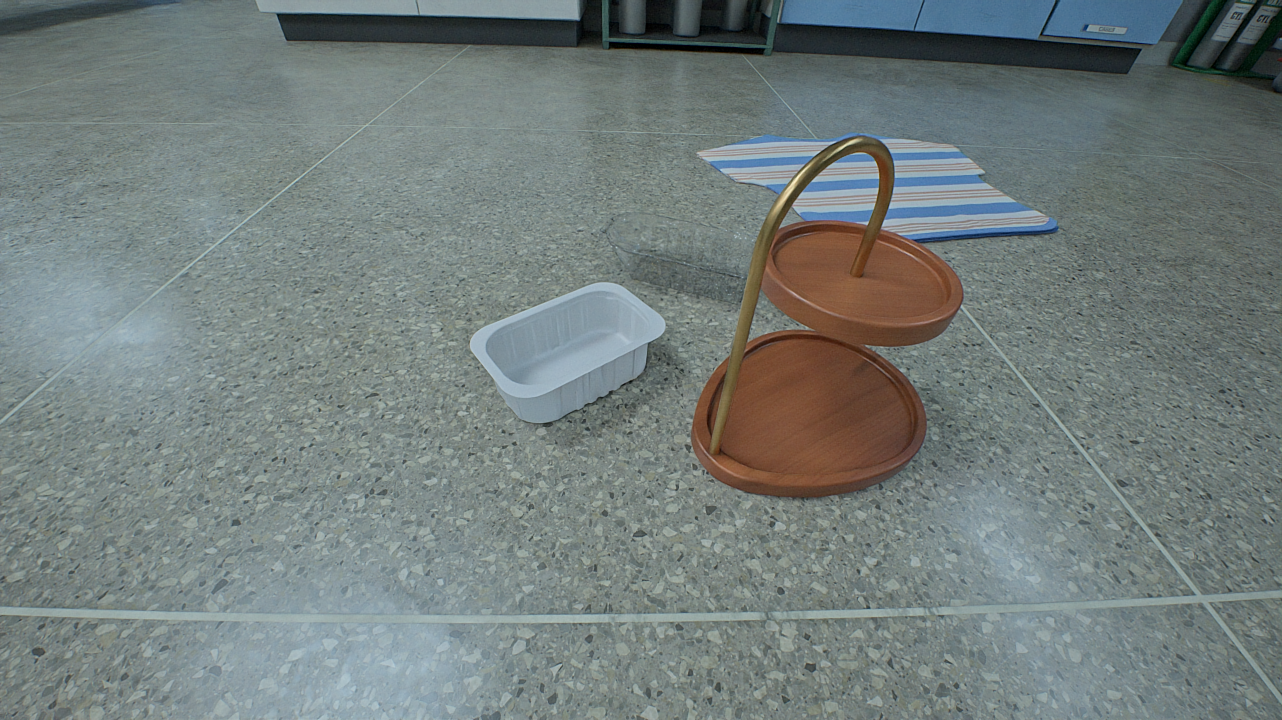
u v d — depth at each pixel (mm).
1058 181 1048
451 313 615
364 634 338
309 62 1616
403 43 1895
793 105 1408
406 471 439
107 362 527
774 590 371
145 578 358
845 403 505
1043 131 1336
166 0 2733
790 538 404
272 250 713
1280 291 738
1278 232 907
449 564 378
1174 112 1607
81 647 321
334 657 326
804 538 404
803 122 1287
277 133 1088
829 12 1886
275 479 427
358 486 426
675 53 1917
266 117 1171
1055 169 1105
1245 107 1749
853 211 871
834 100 1473
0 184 857
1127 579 384
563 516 412
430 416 488
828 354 563
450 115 1220
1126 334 635
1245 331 651
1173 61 2348
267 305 614
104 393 493
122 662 316
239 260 690
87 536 379
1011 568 389
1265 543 409
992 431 499
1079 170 1109
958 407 523
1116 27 1920
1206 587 379
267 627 338
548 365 547
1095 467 468
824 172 1007
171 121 1134
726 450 455
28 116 1146
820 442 465
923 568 388
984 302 678
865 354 557
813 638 346
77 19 2217
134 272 659
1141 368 583
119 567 363
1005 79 1847
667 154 1064
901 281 380
